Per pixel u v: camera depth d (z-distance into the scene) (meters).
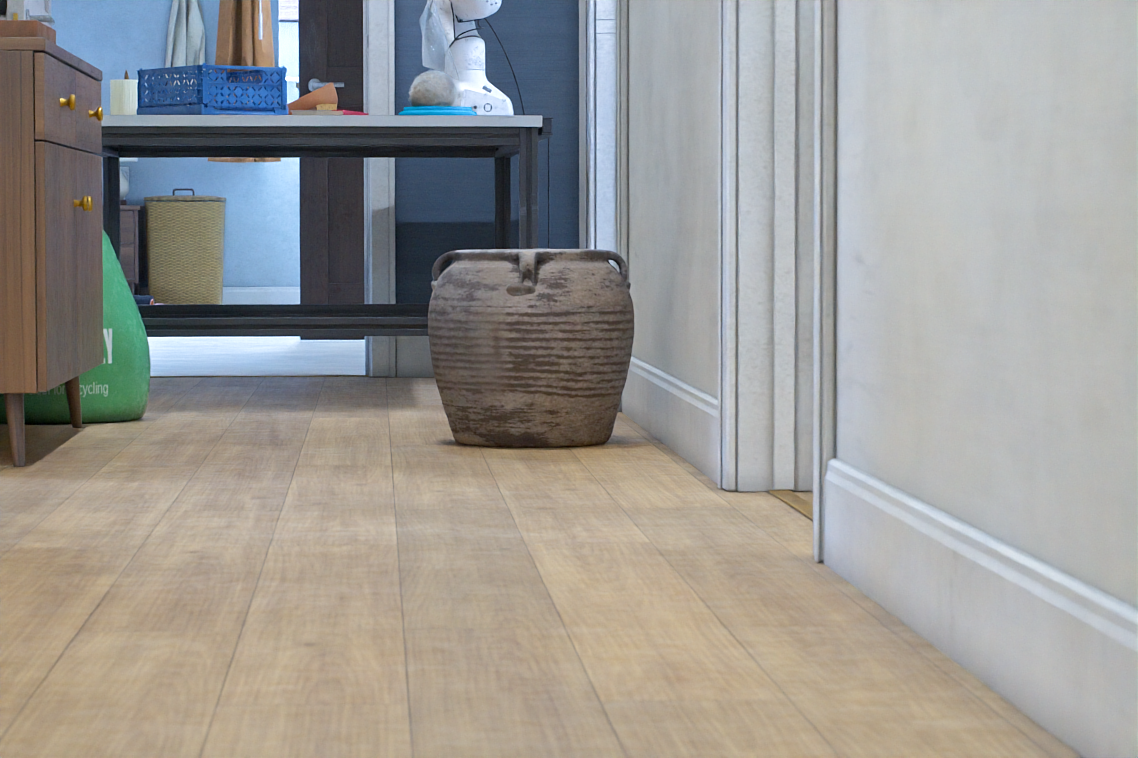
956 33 3.102
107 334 6.760
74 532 4.345
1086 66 2.536
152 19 15.232
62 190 5.791
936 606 3.143
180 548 4.127
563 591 3.636
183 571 3.851
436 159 8.816
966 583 2.983
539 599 3.558
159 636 3.239
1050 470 2.679
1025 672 2.713
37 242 5.489
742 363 4.980
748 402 4.984
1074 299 2.584
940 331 3.198
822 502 3.932
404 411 7.194
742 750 2.530
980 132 2.982
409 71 8.798
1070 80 2.595
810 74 4.963
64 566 3.909
